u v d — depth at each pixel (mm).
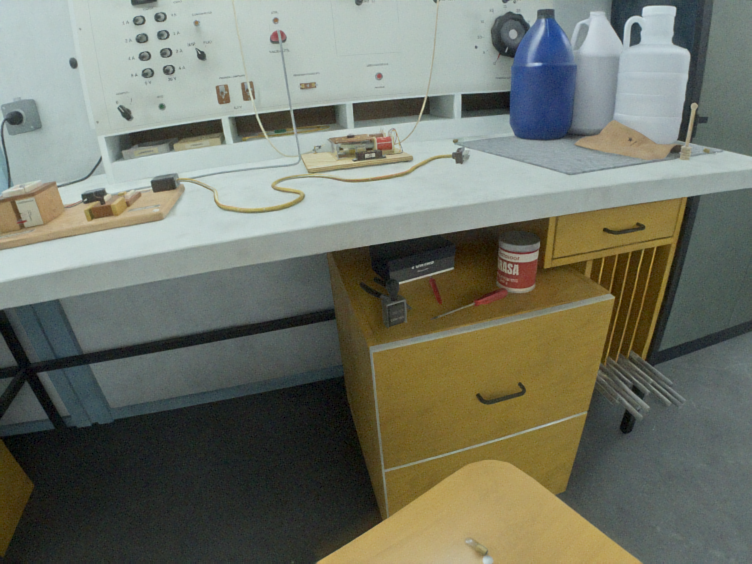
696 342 1554
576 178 662
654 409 1337
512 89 978
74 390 1380
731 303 1514
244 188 757
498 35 1013
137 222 608
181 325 1403
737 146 1180
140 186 878
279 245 533
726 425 1226
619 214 878
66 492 1169
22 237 569
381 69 1008
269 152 1007
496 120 1117
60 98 1021
